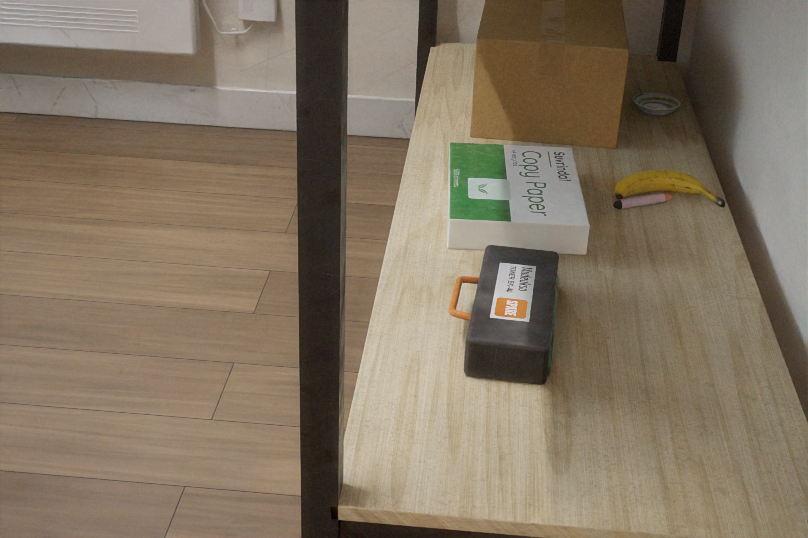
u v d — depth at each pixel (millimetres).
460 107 2275
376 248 2288
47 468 1659
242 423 1770
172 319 2027
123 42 2644
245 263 2215
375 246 2295
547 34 2081
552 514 1226
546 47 2039
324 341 1126
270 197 2476
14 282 2121
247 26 2701
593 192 1947
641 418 1384
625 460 1312
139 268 2183
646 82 2444
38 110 2836
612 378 1457
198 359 1920
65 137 2723
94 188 2484
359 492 1247
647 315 1596
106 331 1985
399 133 2782
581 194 1815
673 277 1695
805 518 1235
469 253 1738
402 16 2657
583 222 1728
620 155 2091
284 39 2709
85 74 2795
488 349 1419
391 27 2672
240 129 2805
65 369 1880
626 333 1553
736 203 2056
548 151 1962
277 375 1887
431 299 1614
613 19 2179
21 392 1820
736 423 1382
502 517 1219
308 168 1038
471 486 1262
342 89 1005
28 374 1864
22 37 2659
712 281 1689
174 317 2033
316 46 982
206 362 1913
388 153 2708
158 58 2759
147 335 1979
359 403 1390
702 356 1509
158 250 2249
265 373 1890
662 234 1817
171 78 2781
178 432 1744
